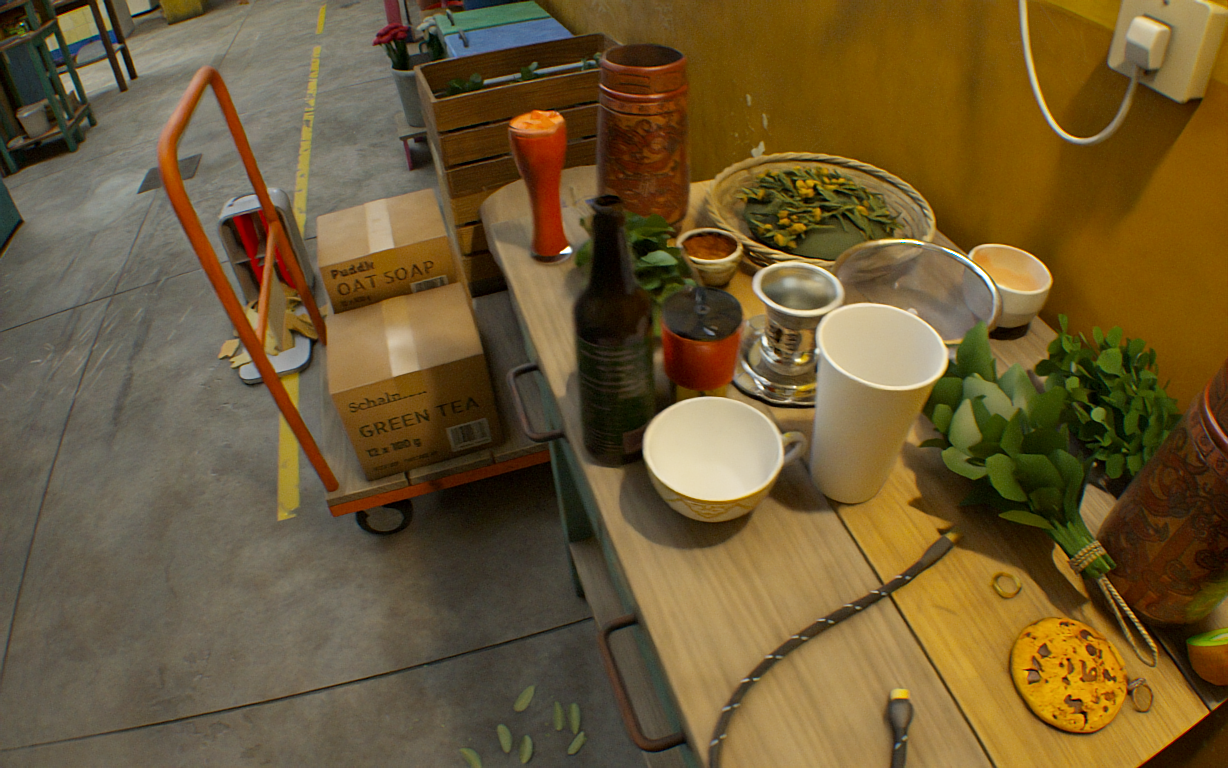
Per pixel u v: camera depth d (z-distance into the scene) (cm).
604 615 114.6
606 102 71.3
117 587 142.9
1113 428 50.0
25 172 352.2
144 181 308.3
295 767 114.2
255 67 432.6
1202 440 34.0
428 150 295.4
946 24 70.5
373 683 126.5
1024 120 64.4
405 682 126.6
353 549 149.4
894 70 82.1
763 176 84.1
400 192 268.2
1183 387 53.6
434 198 147.6
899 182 81.9
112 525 156.1
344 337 131.1
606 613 114.9
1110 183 56.3
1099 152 56.4
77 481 167.4
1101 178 57.2
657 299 70.2
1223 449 32.4
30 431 183.1
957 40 69.8
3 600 139.6
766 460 53.1
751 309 71.8
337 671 128.4
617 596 117.1
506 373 157.0
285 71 414.3
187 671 128.0
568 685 125.1
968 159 74.6
